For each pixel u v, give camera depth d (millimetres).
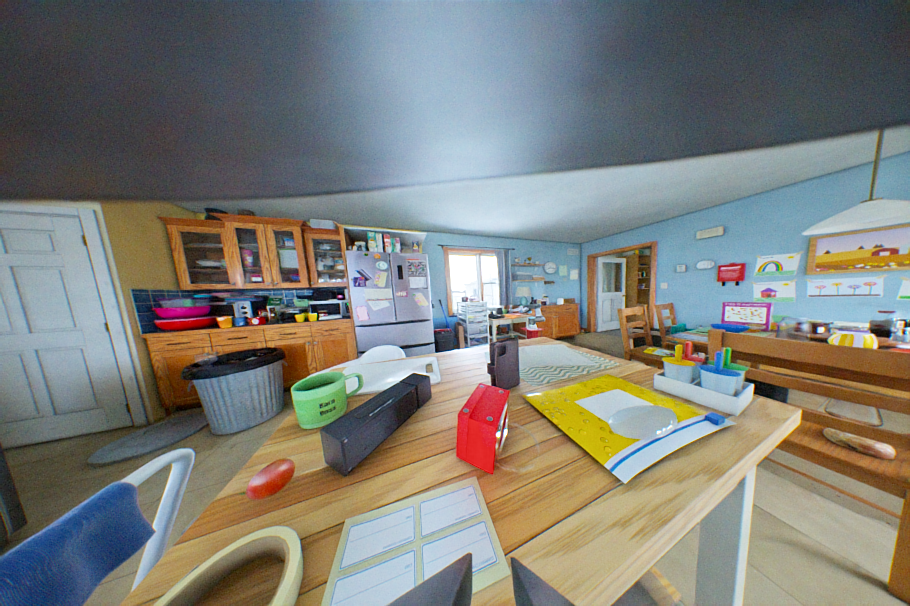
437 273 2695
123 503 259
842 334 864
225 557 150
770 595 515
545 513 186
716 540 375
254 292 2001
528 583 53
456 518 183
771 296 1846
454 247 2757
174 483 352
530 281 3291
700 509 197
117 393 1297
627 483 211
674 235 2437
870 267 1448
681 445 251
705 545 390
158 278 1478
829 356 541
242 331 1547
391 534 173
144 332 1360
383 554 160
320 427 322
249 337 1565
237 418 1231
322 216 2004
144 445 1113
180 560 162
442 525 178
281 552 159
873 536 624
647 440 254
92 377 1259
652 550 166
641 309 1688
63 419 1224
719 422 281
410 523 181
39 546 202
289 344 1672
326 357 1779
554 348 685
